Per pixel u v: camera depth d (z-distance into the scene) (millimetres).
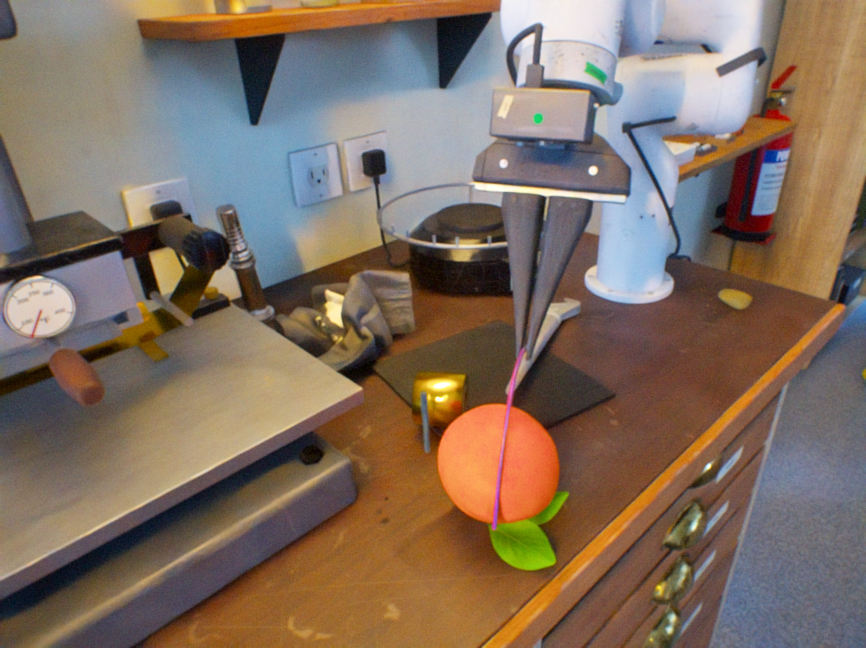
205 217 865
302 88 899
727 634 1376
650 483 571
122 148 762
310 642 445
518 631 448
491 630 448
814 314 826
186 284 588
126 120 755
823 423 1985
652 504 557
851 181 1921
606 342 785
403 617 460
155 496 438
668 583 821
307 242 995
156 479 453
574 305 843
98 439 496
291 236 971
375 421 664
